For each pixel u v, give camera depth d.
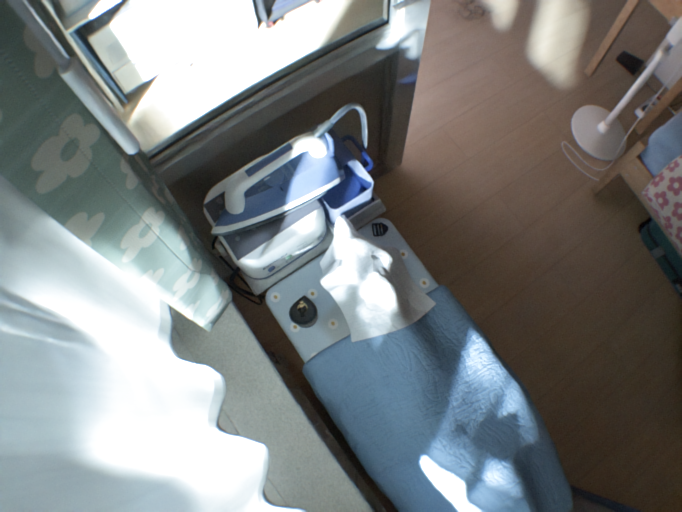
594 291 1.841
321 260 1.047
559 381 1.751
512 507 0.860
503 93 2.100
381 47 1.168
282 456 0.871
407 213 1.951
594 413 1.709
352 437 0.967
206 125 1.077
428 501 0.920
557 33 2.204
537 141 2.029
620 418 1.696
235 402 0.901
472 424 0.940
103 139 0.353
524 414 0.951
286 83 1.112
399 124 1.647
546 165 1.996
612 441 1.673
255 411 0.895
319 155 0.920
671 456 1.636
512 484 0.861
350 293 0.984
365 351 0.994
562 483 0.917
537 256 1.888
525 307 1.834
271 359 1.507
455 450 0.905
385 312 0.985
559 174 1.984
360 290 0.975
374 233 1.089
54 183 0.331
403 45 1.217
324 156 0.926
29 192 0.315
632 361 1.756
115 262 0.473
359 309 1.006
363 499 0.847
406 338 0.960
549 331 1.805
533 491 0.885
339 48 1.126
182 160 1.084
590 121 2.017
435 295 1.035
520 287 1.856
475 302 1.846
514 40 2.188
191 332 0.939
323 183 0.950
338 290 0.980
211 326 0.836
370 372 0.982
